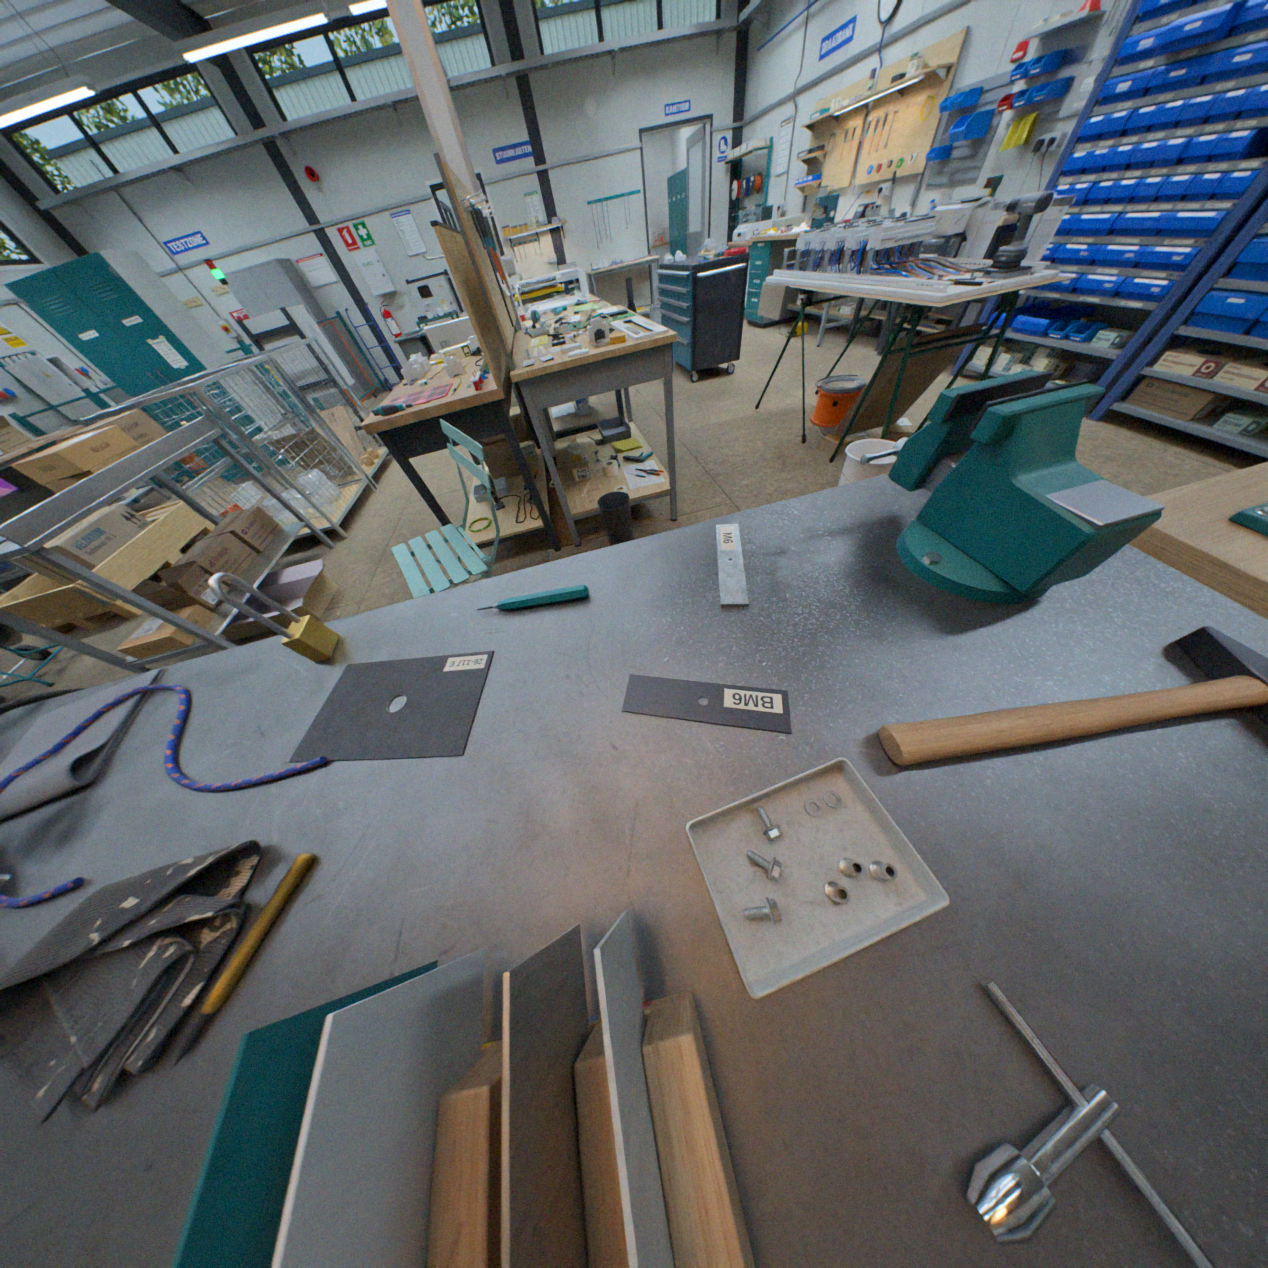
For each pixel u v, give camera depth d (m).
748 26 3.830
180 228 4.151
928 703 0.258
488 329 1.309
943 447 0.320
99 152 3.596
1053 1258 0.114
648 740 0.277
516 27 3.621
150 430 1.606
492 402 1.300
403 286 5.056
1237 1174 0.116
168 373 2.975
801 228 3.571
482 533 1.820
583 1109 0.126
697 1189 0.110
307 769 0.306
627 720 0.291
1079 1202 0.120
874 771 0.235
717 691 0.292
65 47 2.990
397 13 1.162
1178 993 0.149
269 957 0.220
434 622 0.413
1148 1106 0.131
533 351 1.448
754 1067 0.160
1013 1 1.922
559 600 0.392
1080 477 0.256
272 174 4.017
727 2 3.747
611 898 0.214
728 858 0.215
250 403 3.389
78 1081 0.181
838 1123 0.145
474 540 1.787
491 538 1.775
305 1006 0.201
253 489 2.495
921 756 0.221
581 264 5.298
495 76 3.735
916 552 0.339
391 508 2.685
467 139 4.157
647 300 5.821
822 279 1.751
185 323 2.917
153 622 1.563
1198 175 1.359
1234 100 1.215
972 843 0.201
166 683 0.423
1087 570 0.270
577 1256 0.099
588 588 0.407
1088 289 1.800
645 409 3.178
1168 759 0.208
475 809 0.263
